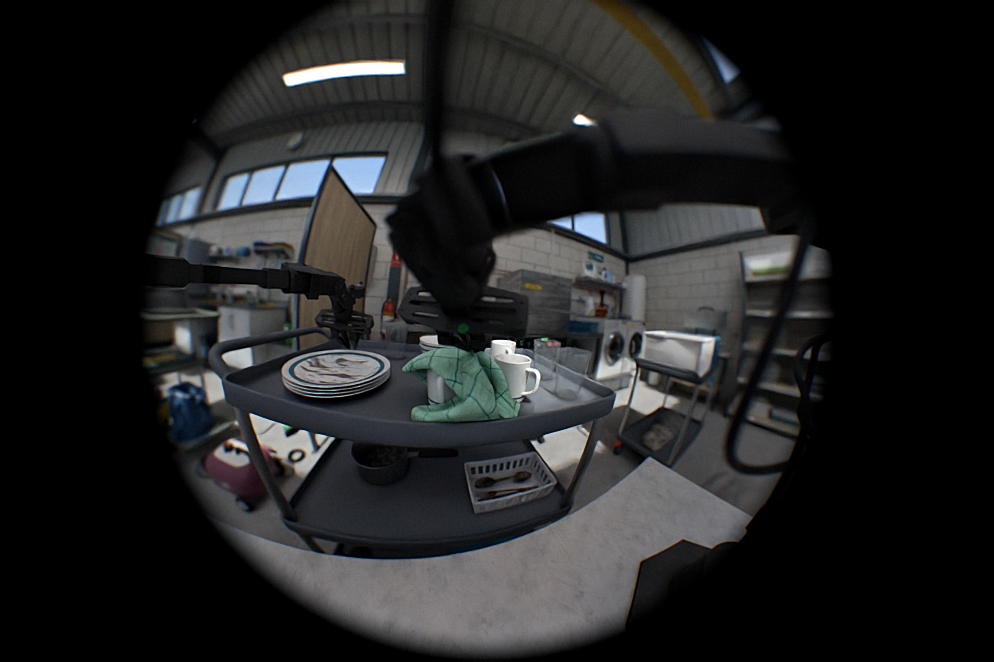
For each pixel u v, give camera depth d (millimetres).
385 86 1193
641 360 852
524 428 217
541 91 1408
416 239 87
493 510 297
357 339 389
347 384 221
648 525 101
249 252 1220
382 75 1020
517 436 215
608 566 68
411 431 178
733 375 1034
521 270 1574
